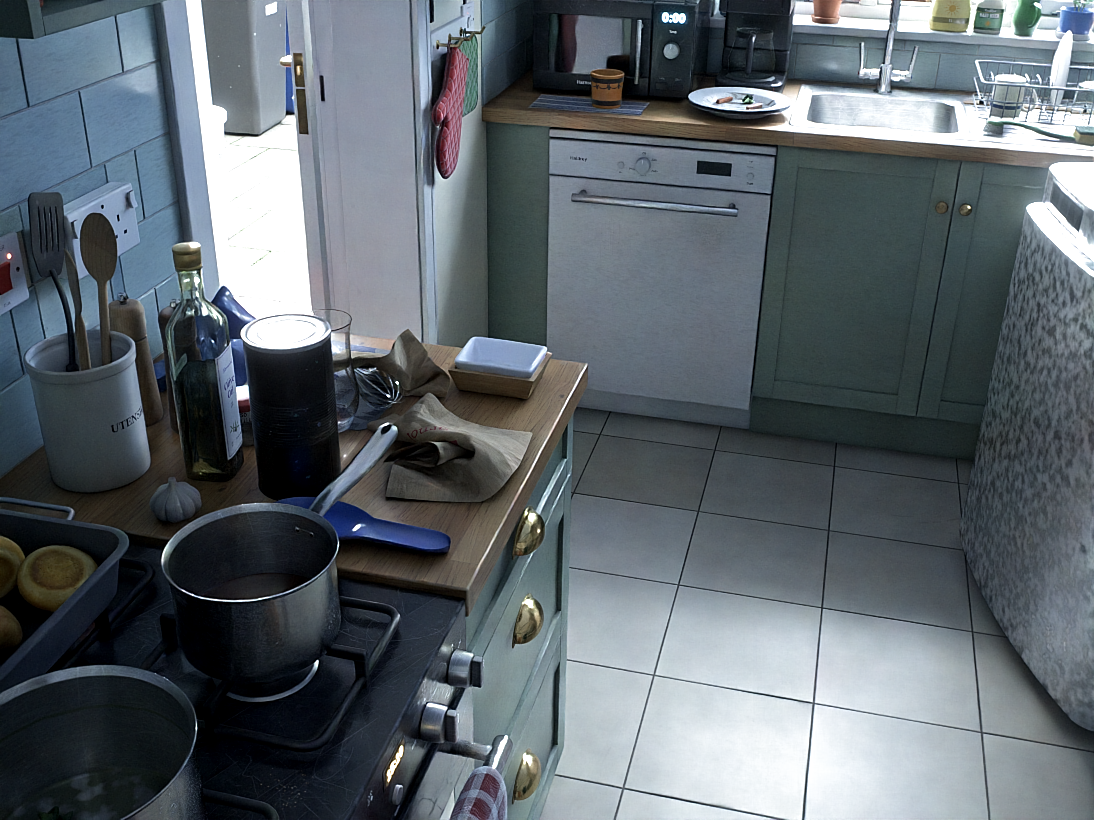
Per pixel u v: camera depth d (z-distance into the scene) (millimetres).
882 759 2298
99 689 926
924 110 3295
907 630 2655
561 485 1775
